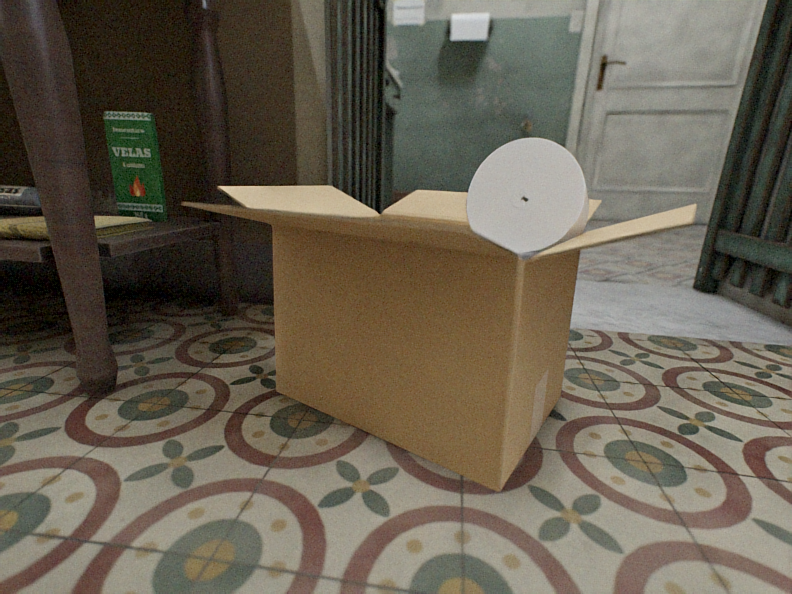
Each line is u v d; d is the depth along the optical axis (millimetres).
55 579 330
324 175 889
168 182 944
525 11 2717
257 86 859
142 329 814
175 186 944
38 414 537
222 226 838
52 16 466
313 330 533
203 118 776
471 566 346
